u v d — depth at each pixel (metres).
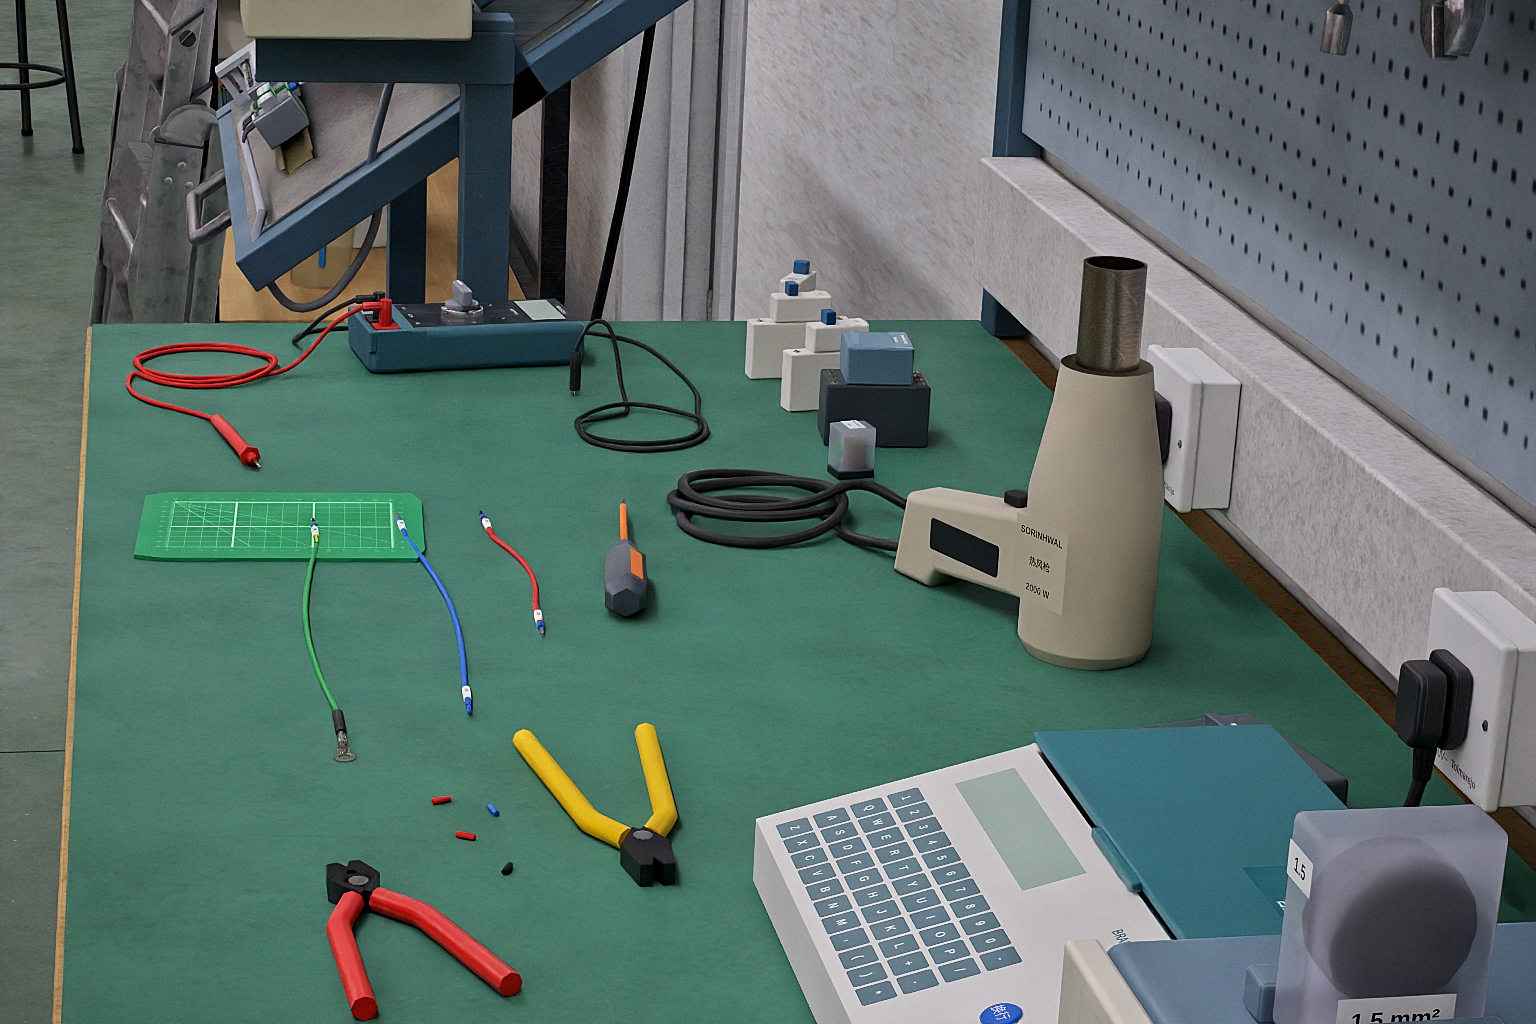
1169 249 2.180
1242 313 2.008
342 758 1.615
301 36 2.426
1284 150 1.897
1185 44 2.073
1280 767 1.464
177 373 2.300
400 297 3.327
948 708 1.724
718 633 1.822
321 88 2.973
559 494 2.062
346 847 1.509
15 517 4.444
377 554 1.921
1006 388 2.367
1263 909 1.311
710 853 1.523
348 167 2.624
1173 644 1.840
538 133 5.629
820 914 1.373
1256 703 1.753
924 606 1.884
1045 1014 1.255
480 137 2.529
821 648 1.806
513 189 6.019
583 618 1.835
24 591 4.150
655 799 1.559
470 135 2.527
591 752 1.639
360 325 2.338
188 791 1.565
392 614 1.827
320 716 1.669
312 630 1.795
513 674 1.743
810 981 1.360
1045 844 1.392
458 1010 1.352
